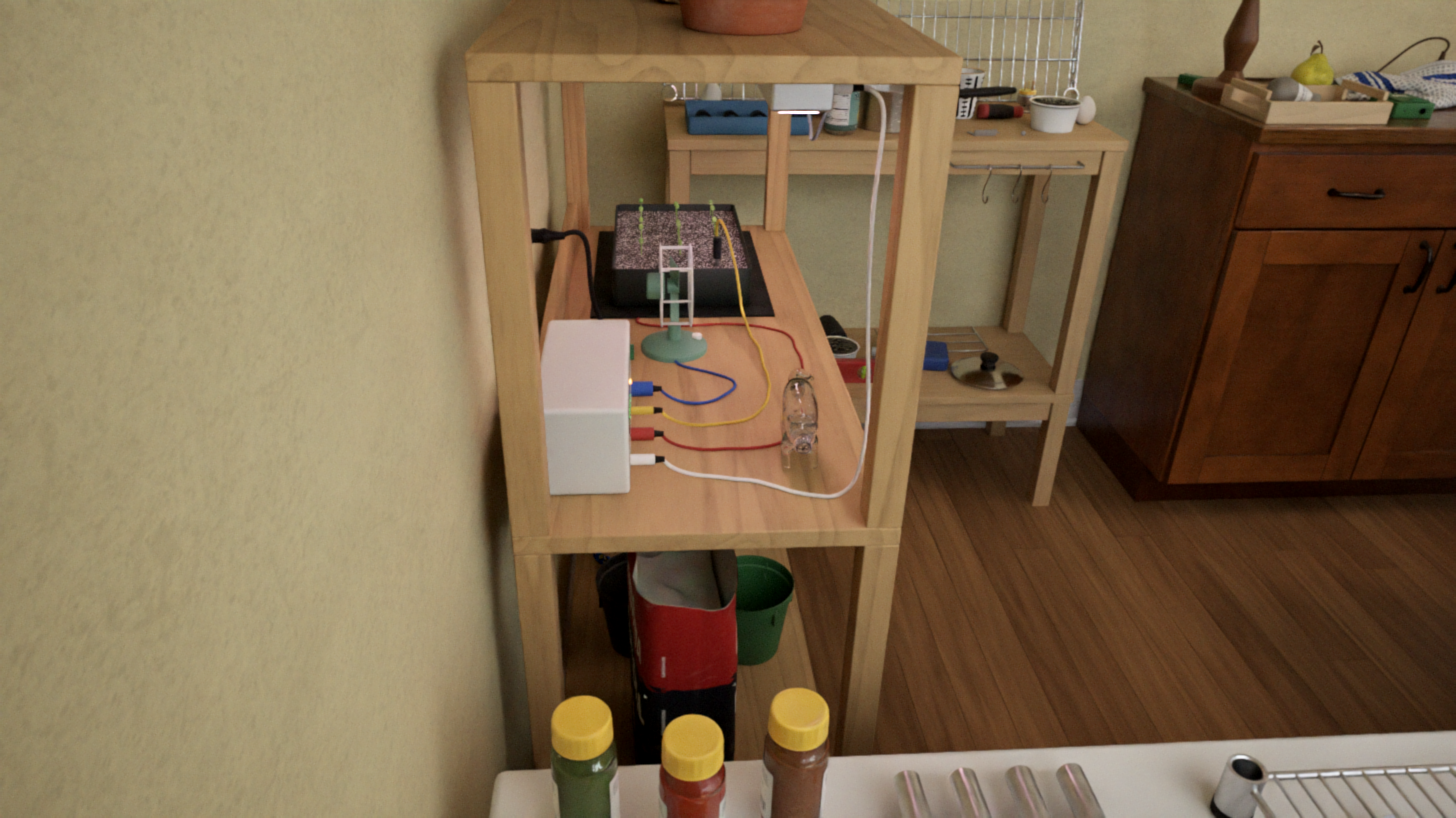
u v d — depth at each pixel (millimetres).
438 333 746
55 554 261
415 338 672
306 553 452
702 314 1346
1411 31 2274
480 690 903
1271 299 2045
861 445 1059
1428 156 1911
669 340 1248
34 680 251
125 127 300
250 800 384
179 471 331
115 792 288
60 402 264
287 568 428
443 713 742
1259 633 1976
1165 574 2135
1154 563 2168
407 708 633
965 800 674
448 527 771
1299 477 2259
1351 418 2191
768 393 1151
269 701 405
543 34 781
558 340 1051
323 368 480
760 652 1458
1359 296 2056
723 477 993
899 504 916
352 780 515
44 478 257
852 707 1036
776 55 719
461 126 855
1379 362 2127
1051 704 1796
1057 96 2033
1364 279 2038
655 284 1202
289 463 432
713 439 1064
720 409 1123
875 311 2515
